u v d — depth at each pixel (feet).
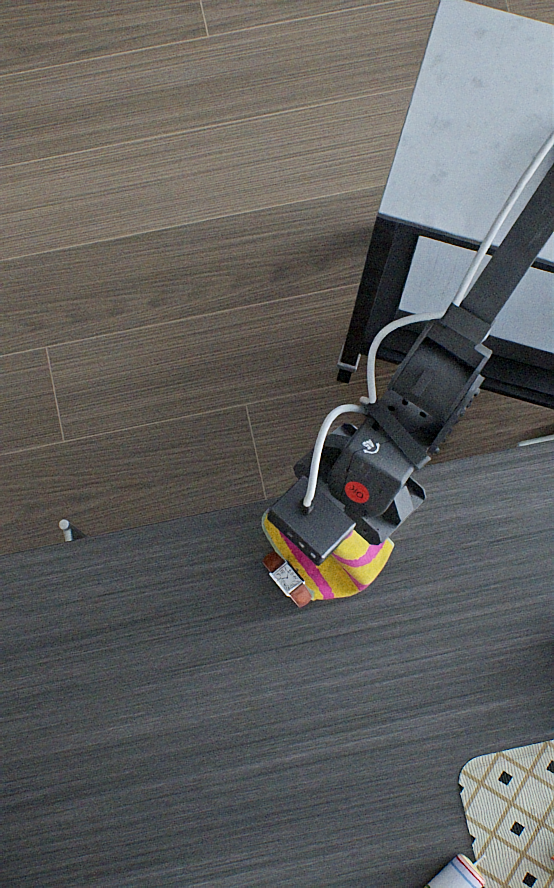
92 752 4.505
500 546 4.650
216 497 7.578
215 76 8.052
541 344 6.680
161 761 4.502
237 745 4.515
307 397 7.692
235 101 8.024
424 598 4.613
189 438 7.639
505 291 3.516
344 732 4.527
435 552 4.643
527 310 6.712
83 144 7.962
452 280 6.736
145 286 7.804
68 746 4.508
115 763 4.499
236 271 7.827
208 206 7.899
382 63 8.080
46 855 4.441
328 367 7.726
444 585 4.622
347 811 4.479
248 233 7.871
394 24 8.128
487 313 3.545
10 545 7.514
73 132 7.975
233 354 7.734
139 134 7.978
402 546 4.646
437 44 5.085
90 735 4.515
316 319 7.778
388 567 4.632
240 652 4.572
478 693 4.556
